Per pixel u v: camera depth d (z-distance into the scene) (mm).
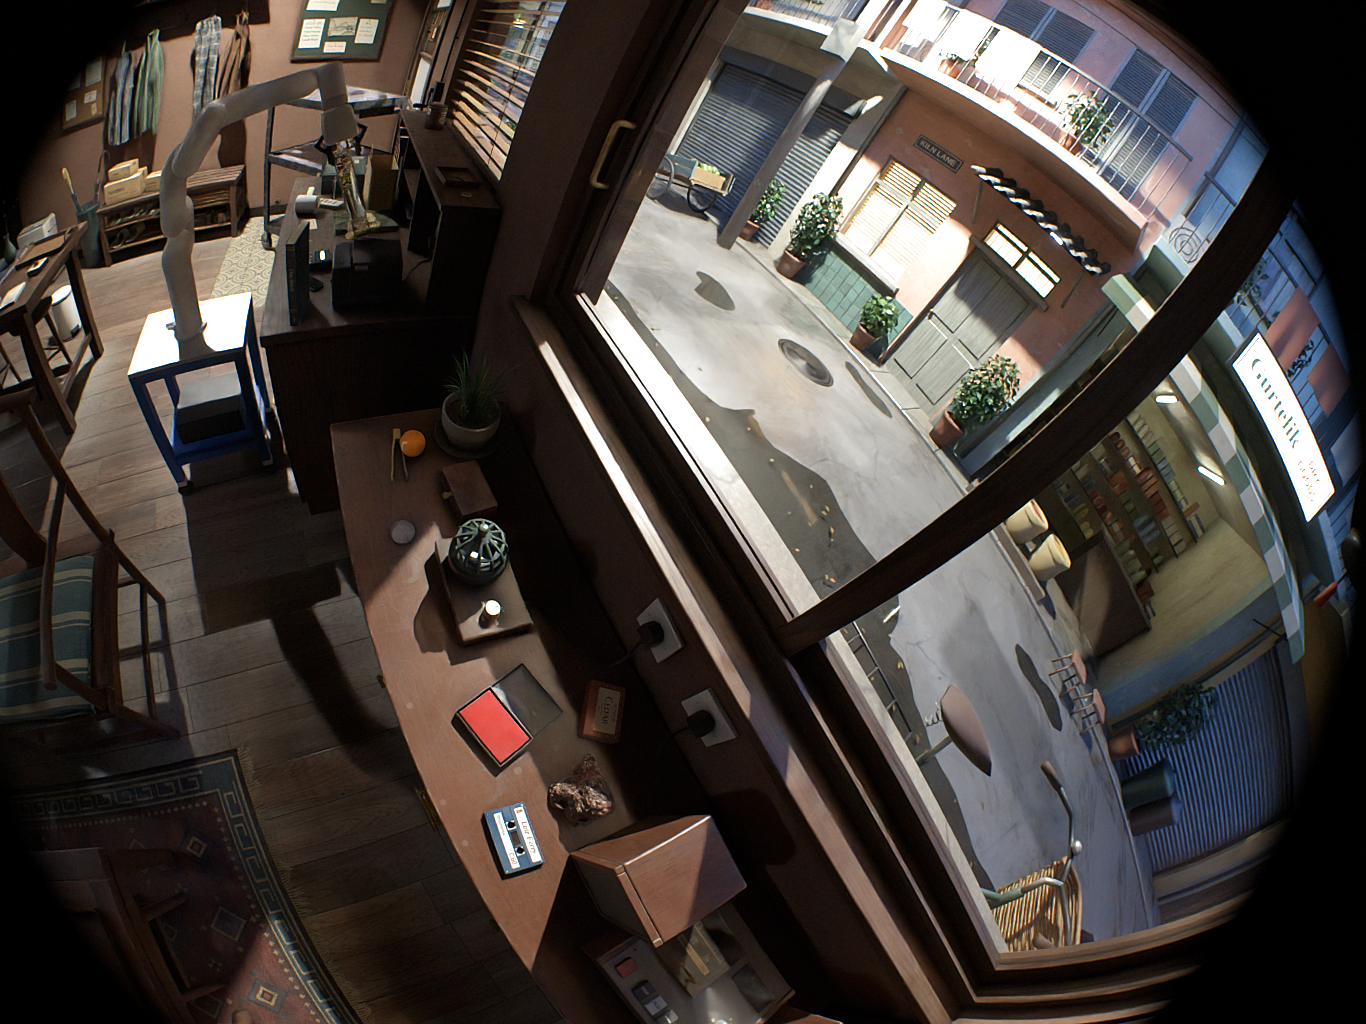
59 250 484
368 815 946
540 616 781
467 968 779
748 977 449
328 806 901
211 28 703
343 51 1506
